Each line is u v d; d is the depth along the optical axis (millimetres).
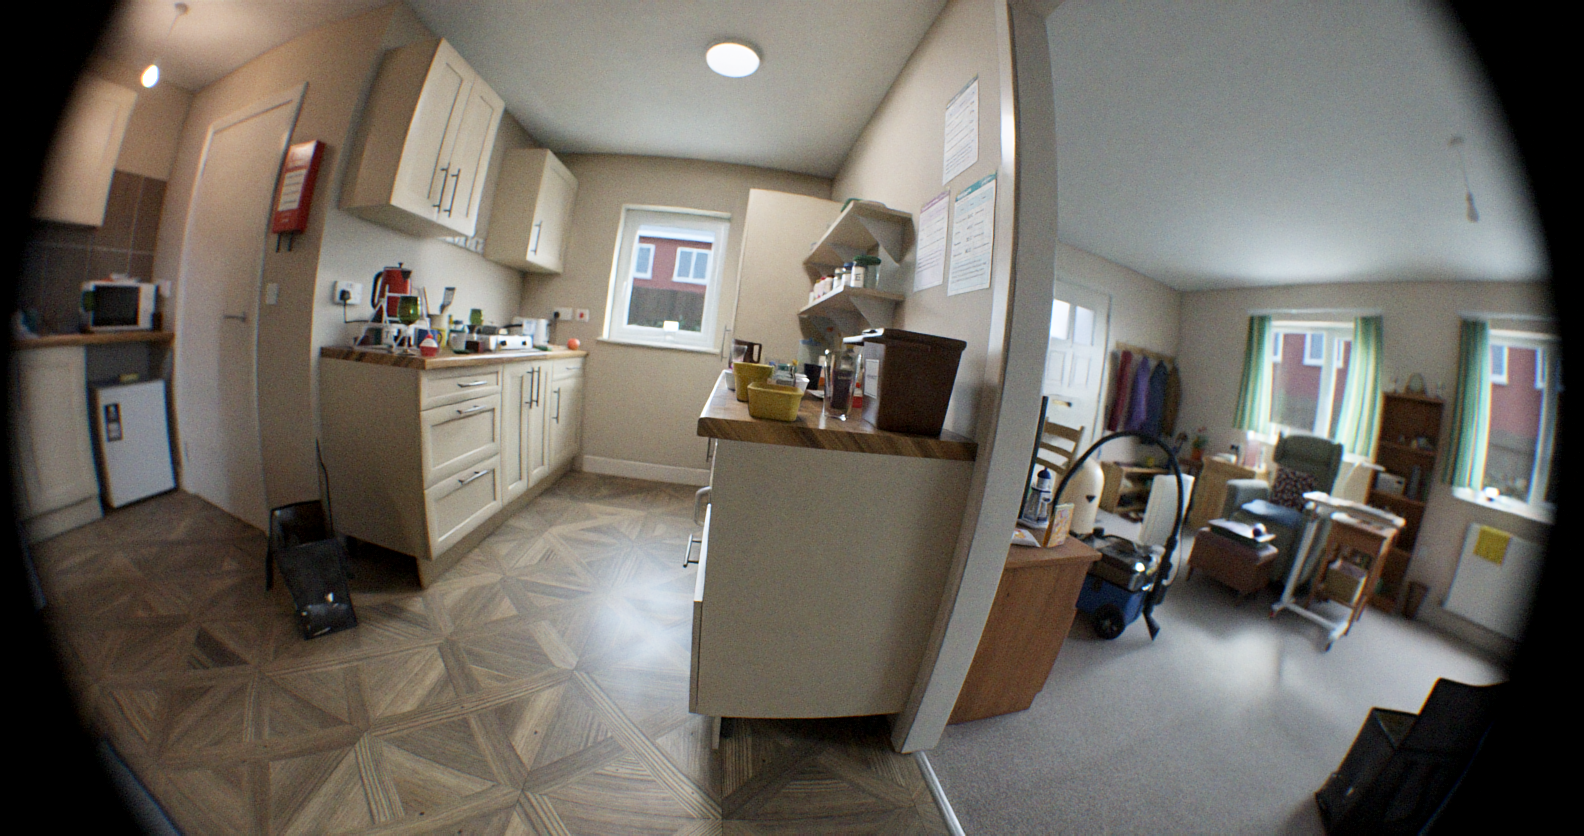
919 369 879
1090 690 1120
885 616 903
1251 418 2513
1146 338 3471
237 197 849
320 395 1094
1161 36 833
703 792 760
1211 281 2878
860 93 1809
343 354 1095
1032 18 728
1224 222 1840
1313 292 1908
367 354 1112
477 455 1574
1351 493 1485
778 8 1257
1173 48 855
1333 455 1496
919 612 913
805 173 2941
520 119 2138
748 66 1611
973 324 968
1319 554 1404
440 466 1301
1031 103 756
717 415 834
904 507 873
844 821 707
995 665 1020
